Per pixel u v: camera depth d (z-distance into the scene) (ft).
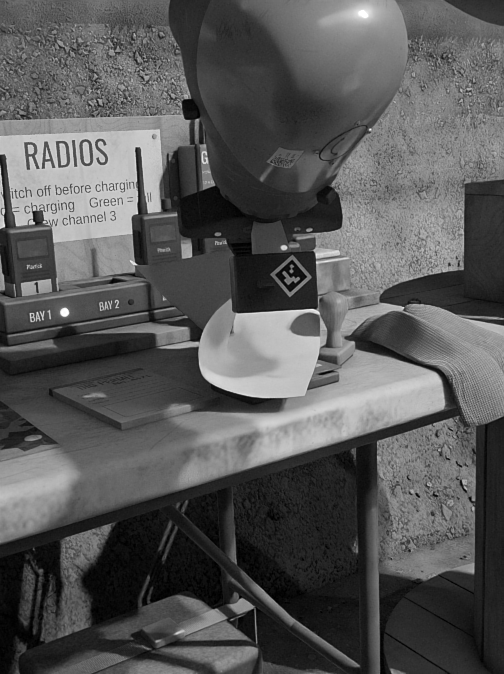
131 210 4.197
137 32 6.386
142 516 5.990
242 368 2.805
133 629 4.282
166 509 3.492
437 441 7.386
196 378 2.928
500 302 4.558
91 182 4.057
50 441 2.360
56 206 3.980
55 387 2.815
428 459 7.263
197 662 3.987
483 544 4.908
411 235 7.978
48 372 3.098
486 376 2.870
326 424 2.593
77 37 6.109
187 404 2.570
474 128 8.435
